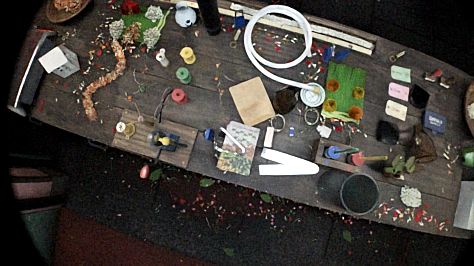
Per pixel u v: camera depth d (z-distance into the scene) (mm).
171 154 783
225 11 880
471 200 718
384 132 809
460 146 827
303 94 831
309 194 789
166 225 1438
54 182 1318
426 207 784
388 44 888
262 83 843
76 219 1427
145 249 1412
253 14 875
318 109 838
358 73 858
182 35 874
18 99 703
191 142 791
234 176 794
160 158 780
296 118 831
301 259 1420
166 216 1447
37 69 777
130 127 779
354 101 840
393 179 735
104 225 1426
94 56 856
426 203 789
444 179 805
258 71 856
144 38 860
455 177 807
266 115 822
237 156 726
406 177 804
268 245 1434
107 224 1427
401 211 784
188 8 808
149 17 870
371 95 851
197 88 842
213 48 868
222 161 719
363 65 869
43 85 835
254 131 762
